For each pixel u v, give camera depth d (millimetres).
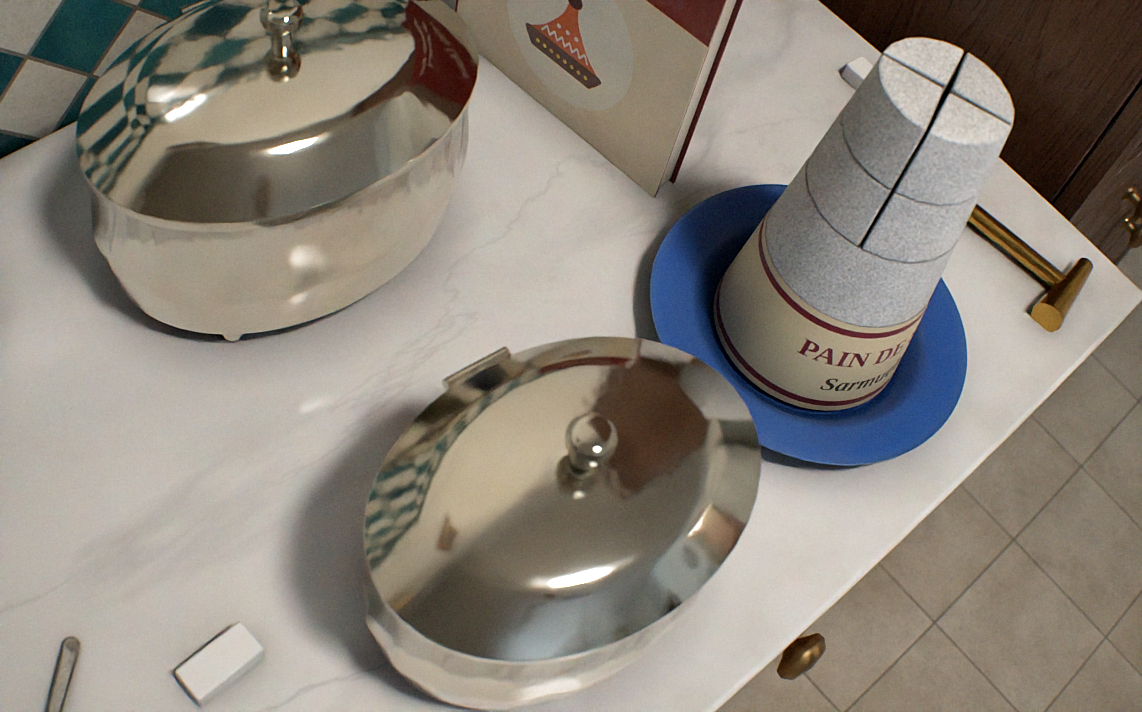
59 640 499
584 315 646
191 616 518
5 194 619
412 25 550
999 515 1656
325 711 507
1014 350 692
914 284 556
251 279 538
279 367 594
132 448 555
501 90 725
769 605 575
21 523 524
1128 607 1613
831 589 585
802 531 600
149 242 514
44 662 492
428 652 450
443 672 459
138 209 492
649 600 445
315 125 506
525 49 703
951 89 502
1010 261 731
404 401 598
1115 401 1814
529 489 443
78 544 524
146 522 537
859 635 1517
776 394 627
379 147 523
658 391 481
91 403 563
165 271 527
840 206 534
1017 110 810
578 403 468
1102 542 1664
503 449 452
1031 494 1686
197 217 494
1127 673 1554
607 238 678
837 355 594
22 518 525
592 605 435
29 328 578
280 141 500
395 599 432
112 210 510
